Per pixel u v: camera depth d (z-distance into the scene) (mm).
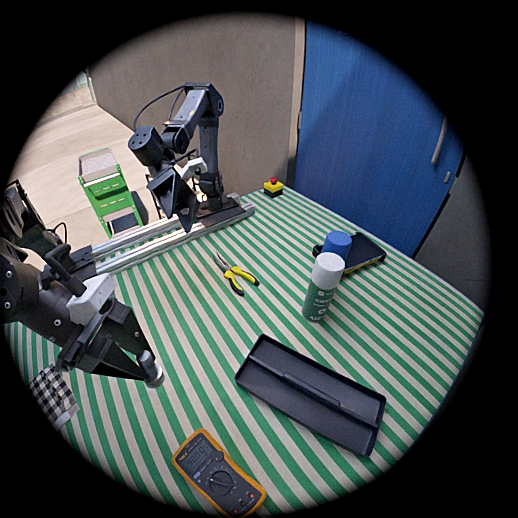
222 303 635
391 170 1016
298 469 359
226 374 495
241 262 751
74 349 200
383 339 532
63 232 2432
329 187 1393
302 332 561
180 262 763
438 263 941
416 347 508
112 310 248
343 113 1086
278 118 1404
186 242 834
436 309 580
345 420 411
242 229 885
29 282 168
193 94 602
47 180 3806
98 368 252
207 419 429
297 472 355
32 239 405
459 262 850
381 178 1079
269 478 351
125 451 381
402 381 455
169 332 575
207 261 761
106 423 418
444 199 871
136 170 3646
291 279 688
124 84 4647
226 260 761
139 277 720
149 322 598
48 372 486
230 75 1584
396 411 412
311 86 1158
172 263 761
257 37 1194
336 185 1341
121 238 819
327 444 385
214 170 778
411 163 920
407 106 812
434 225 894
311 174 1472
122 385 478
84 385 475
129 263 746
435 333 529
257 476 355
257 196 1072
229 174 2303
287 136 1414
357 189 1229
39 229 417
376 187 1125
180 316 609
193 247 818
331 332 557
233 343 548
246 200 1048
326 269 442
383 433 386
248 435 406
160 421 426
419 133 828
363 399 436
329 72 1028
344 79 985
